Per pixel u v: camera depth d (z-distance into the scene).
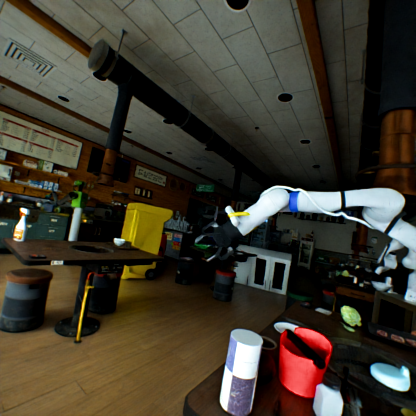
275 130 3.164
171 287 3.523
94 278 2.215
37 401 1.069
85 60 2.261
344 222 8.308
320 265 8.551
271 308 3.292
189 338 2.025
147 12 1.597
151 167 6.723
